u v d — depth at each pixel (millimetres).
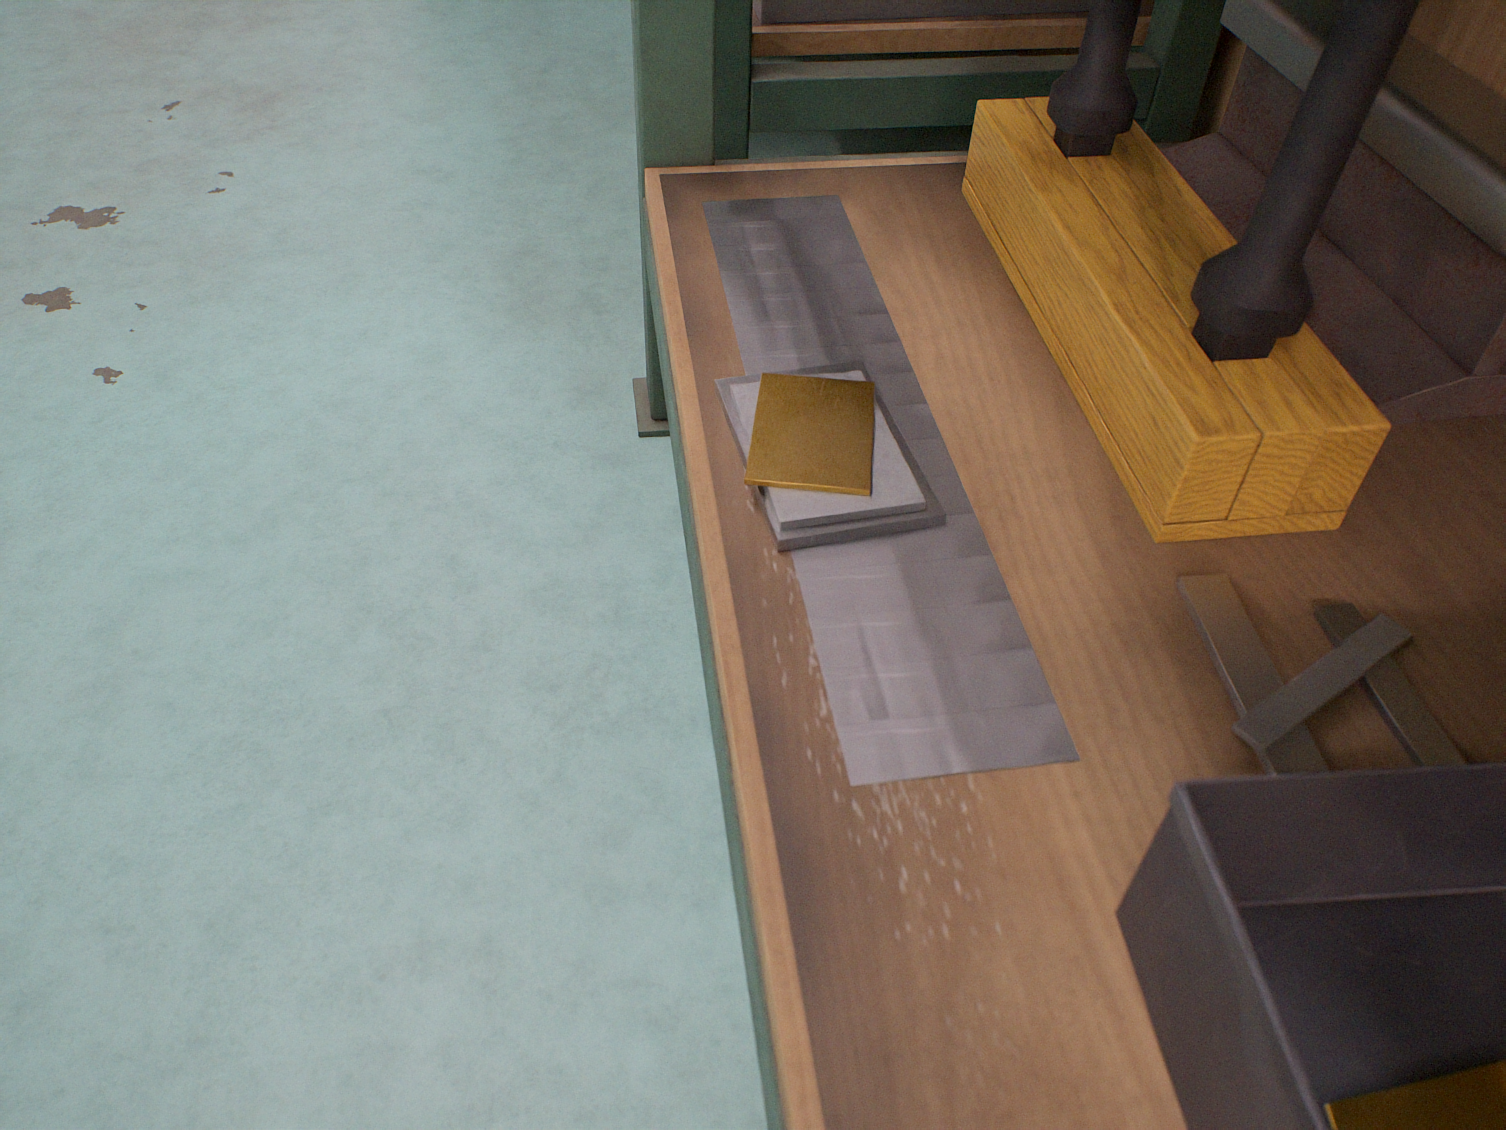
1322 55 398
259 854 581
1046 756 393
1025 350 565
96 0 1383
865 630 432
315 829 592
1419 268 540
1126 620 439
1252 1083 272
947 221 653
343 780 613
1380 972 340
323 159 1110
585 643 685
